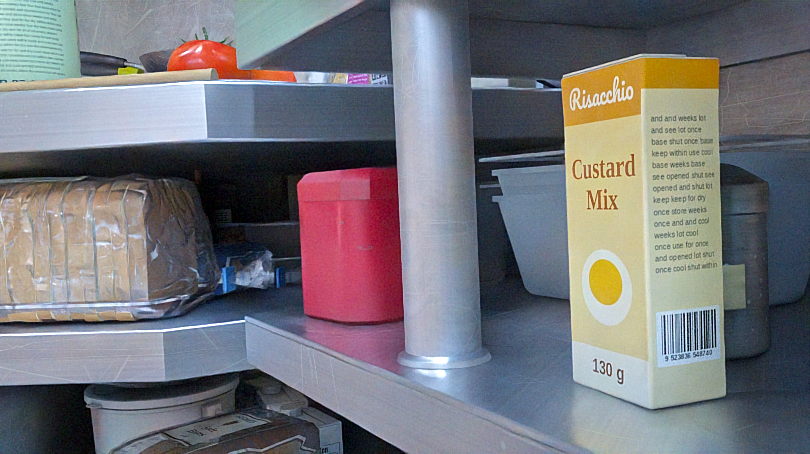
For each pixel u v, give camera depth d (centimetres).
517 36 64.2
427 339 37.1
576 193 32.1
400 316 50.4
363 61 57.7
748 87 63.3
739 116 64.2
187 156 72.6
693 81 28.7
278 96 58.6
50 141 57.8
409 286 37.6
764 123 62.2
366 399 38.8
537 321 48.3
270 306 67.5
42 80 62.5
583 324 32.2
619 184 29.4
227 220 142.8
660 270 28.4
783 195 47.2
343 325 50.0
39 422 112.6
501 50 63.5
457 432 31.4
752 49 61.4
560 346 40.6
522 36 64.4
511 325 47.3
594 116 30.7
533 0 57.6
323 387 43.8
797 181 48.1
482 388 32.8
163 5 161.3
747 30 61.7
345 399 41.2
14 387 107.5
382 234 49.5
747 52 61.8
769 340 37.1
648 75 28.0
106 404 108.6
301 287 80.5
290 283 84.7
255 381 126.9
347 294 49.4
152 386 111.4
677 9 63.1
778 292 49.0
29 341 59.4
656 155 28.3
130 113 56.9
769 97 61.7
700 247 29.1
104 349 58.7
